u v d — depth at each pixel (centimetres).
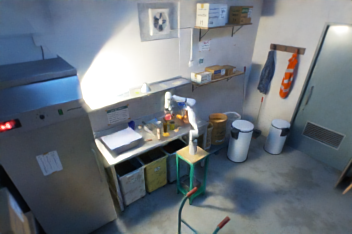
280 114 389.5
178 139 314.4
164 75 293.2
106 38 225.7
